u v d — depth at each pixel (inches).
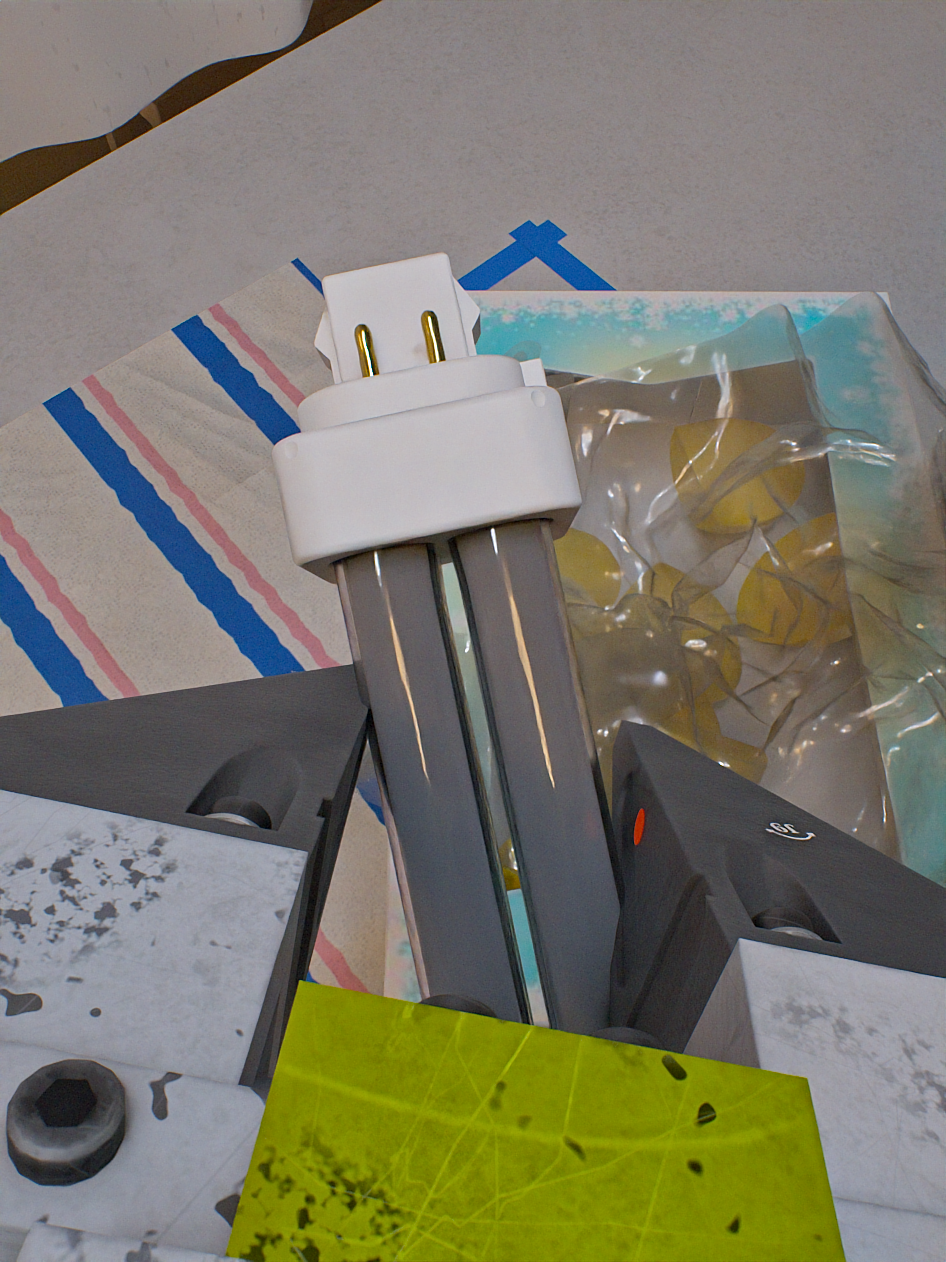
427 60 24.21
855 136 23.27
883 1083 2.83
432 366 4.79
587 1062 2.18
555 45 24.45
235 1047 2.54
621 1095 2.13
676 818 4.31
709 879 3.74
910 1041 2.97
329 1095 2.00
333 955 15.72
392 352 5.08
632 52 24.37
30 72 21.44
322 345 5.19
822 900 3.77
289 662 17.79
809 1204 2.01
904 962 3.40
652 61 24.25
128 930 2.75
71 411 19.97
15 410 20.01
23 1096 2.17
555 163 22.84
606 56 24.31
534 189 22.51
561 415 4.77
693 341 16.34
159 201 22.30
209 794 3.66
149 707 4.24
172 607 18.25
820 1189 2.04
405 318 5.09
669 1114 2.12
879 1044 2.94
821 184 22.64
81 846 2.96
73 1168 2.13
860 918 3.68
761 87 23.91
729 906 3.54
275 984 2.93
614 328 16.43
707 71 24.12
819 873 4.04
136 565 18.57
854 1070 2.85
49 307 21.07
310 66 24.10
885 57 24.38
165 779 3.56
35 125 22.49
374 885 16.27
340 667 5.51
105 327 20.86
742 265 21.65
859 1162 2.62
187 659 17.83
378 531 4.65
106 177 22.59
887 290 21.40
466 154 22.94
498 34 24.60
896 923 3.71
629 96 23.75
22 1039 2.44
